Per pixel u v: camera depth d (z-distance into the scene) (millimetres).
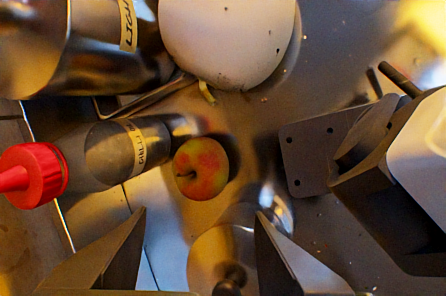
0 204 265
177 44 231
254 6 210
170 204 372
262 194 336
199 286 284
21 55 193
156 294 105
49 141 308
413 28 272
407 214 162
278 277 138
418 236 163
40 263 283
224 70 230
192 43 222
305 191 310
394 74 238
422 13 268
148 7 280
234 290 247
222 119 337
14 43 191
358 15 283
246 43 217
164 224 379
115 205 368
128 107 325
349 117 288
